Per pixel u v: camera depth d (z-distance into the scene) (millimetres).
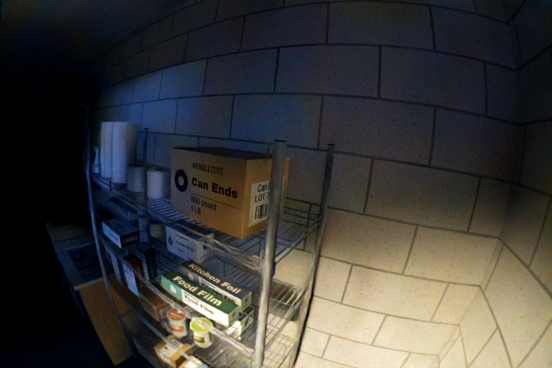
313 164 850
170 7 1172
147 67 1313
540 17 205
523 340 194
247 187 548
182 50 1134
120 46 1546
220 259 1120
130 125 891
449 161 622
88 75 1801
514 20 358
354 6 703
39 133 3505
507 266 420
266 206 642
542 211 303
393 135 708
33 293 1267
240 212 553
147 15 1232
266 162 605
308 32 802
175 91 1174
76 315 1377
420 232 685
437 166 644
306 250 893
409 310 705
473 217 587
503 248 479
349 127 776
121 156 885
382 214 747
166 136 1235
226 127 1020
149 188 773
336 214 826
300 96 848
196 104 1100
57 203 3258
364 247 784
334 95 788
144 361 1237
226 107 1012
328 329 874
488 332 370
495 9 424
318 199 853
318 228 825
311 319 910
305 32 807
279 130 901
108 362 1060
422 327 674
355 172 781
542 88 299
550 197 275
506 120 497
